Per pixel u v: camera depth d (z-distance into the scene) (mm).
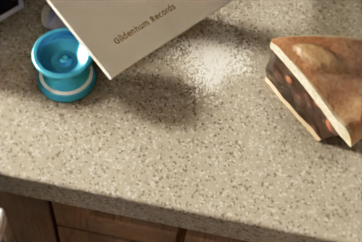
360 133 650
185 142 686
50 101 702
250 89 720
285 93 702
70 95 696
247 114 705
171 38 685
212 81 722
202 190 662
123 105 703
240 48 744
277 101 714
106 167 669
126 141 683
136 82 718
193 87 718
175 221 673
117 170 668
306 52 664
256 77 728
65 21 648
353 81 666
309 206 659
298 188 667
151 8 690
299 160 682
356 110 653
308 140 694
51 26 744
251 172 673
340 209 659
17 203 807
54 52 697
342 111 651
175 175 668
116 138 685
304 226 649
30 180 661
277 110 709
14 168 664
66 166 667
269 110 709
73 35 698
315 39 679
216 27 757
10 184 676
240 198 659
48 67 686
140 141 684
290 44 673
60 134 684
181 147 683
